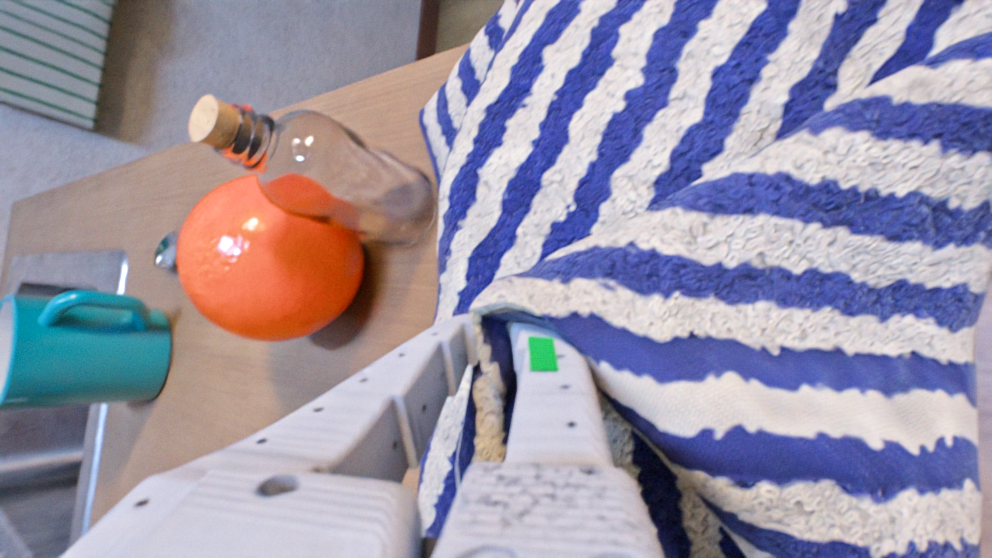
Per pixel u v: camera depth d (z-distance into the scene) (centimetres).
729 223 9.9
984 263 10.8
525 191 13.8
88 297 33.5
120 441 43.6
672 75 12.4
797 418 9.2
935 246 10.3
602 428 7.5
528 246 13.7
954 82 9.7
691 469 9.4
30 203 75.3
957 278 10.7
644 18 13.0
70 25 83.7
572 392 8.2
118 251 48.6
